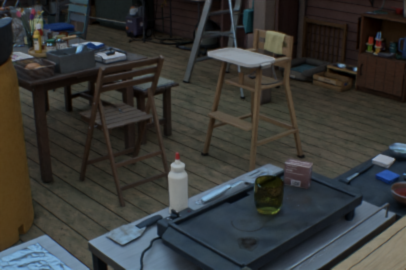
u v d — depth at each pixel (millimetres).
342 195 1598
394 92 5430
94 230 3223
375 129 4740
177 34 8264
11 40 2902
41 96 3563
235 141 4482
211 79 6122
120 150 4309
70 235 3169
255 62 3720
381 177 2010
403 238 1464
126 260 1413
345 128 4757
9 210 2991
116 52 3941
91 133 3541
